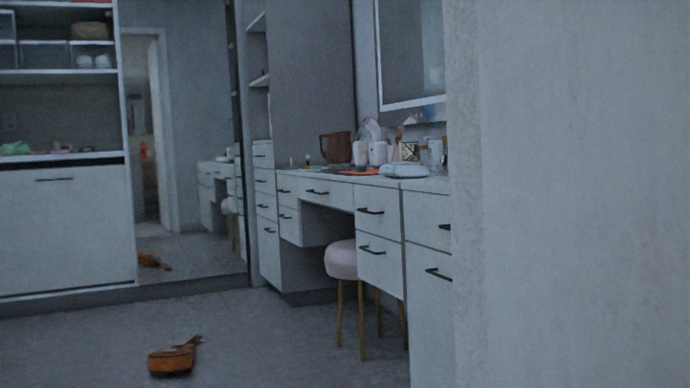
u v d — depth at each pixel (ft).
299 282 10.792
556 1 2.011
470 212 2.896
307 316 10.253
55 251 11.279
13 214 11.003
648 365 1.747
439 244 5.175
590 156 1.912
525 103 2.214
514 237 2.344
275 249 10.954
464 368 3.060
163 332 9.763
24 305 11.151
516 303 2.364
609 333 1.889
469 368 3.014
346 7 10.797
